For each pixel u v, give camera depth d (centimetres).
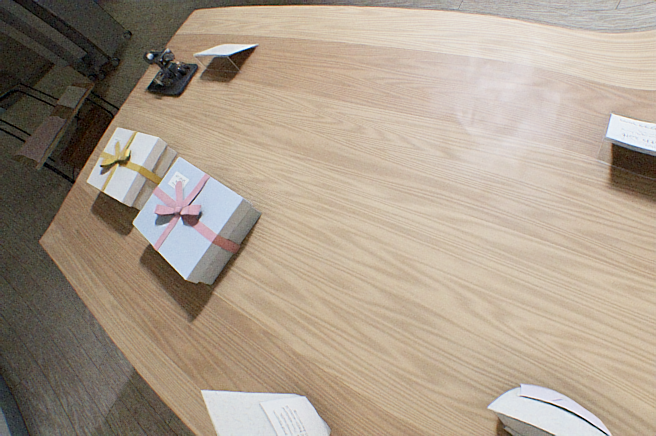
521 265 37.2
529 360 33.3
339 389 39.0
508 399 24.1
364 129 52.3
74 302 186.7
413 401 35.8
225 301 49.4
